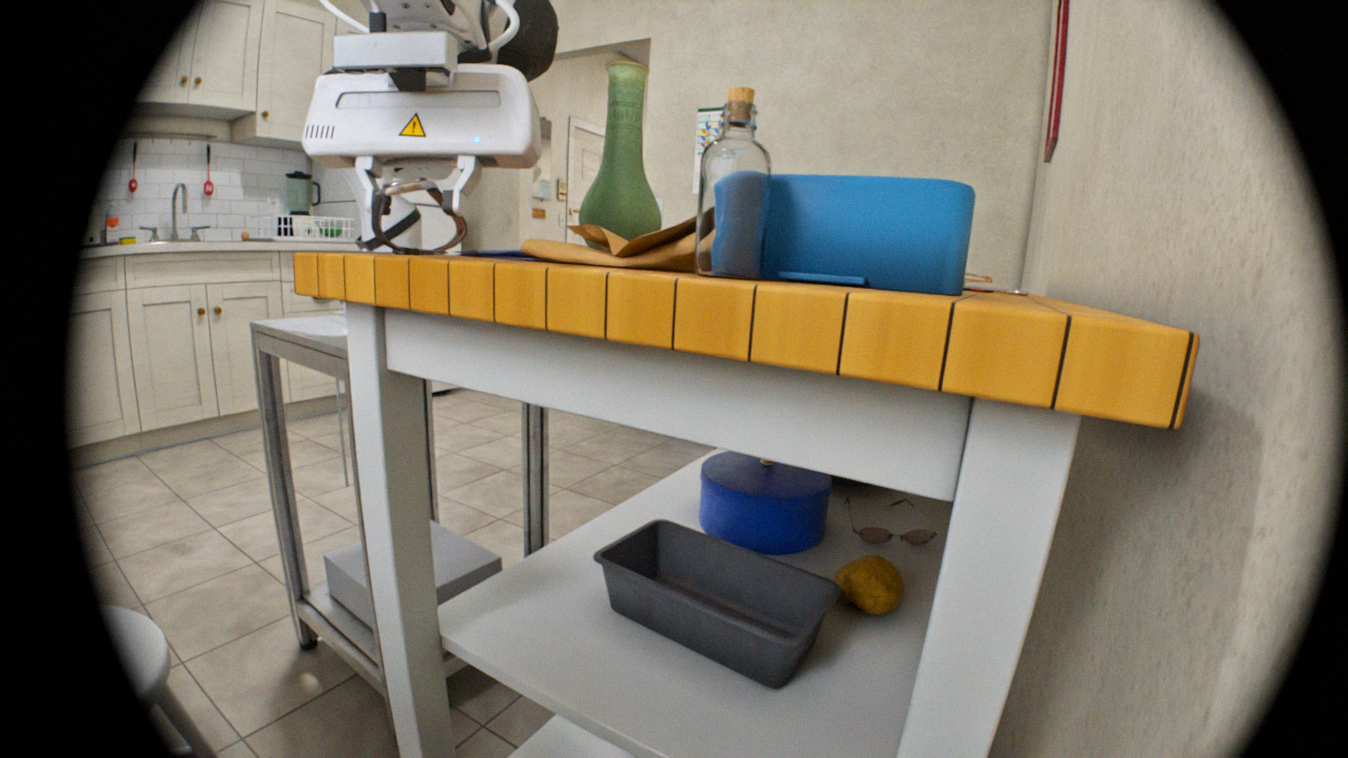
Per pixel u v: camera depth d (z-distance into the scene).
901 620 0.641
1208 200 0.242
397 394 0.475
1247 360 0.183
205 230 2.593
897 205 0.304
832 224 0.319
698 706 0.494
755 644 0.511
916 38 2.417
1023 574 0.245
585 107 5.001
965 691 0.267
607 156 0.662
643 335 0.284
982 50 2.301
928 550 0.815
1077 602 0.382
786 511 0.758
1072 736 0.306
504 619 0.593
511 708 1.105
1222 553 0.177
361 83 0.431
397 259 0.368
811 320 0.241
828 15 2.576
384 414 0.466
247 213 2.770
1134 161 0.421
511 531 1.841
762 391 0.302
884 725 0.481
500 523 1.889
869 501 0.980
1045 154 1.481
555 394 0.374
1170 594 0.218
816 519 0.789
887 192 0.305
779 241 0.333
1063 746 0.319
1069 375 0.199
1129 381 0.189
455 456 2.461
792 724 0.479
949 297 0.275
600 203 0.650
